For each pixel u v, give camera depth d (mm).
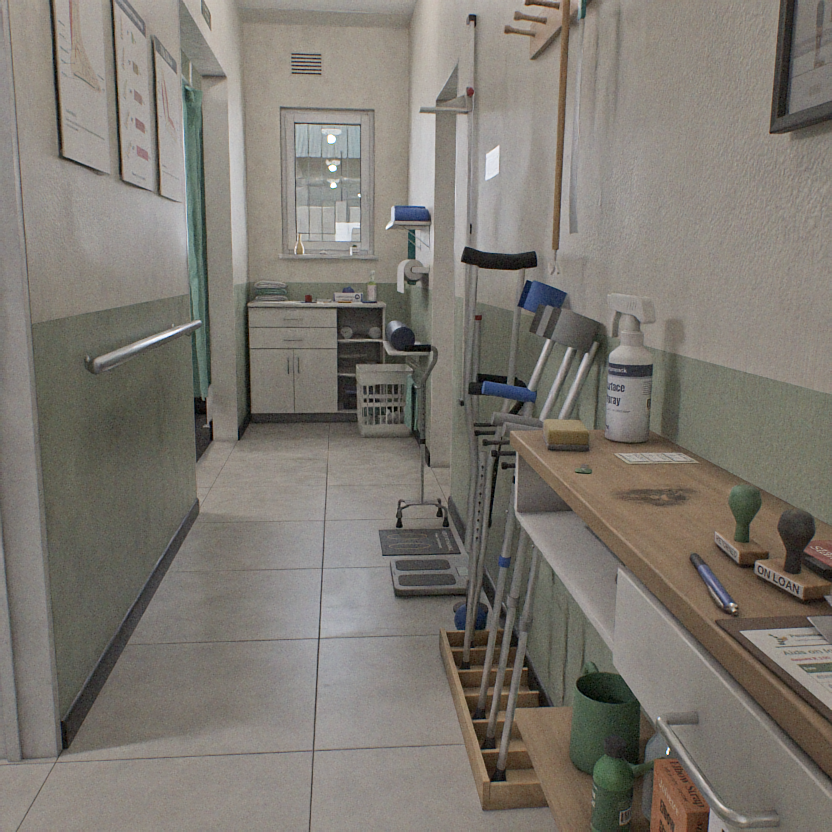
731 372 1102
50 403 1882
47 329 1866
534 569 1715
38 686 1884
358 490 4220
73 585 2037
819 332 900
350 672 2333
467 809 1750
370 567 3145
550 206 2031
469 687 2233
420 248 5177
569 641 1887
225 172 5058
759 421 1029
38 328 1810
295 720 2085
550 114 2026
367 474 4544
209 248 5129
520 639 1745
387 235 6215
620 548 836
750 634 608
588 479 1061
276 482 4359
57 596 1921
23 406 1770
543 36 2024
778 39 934
